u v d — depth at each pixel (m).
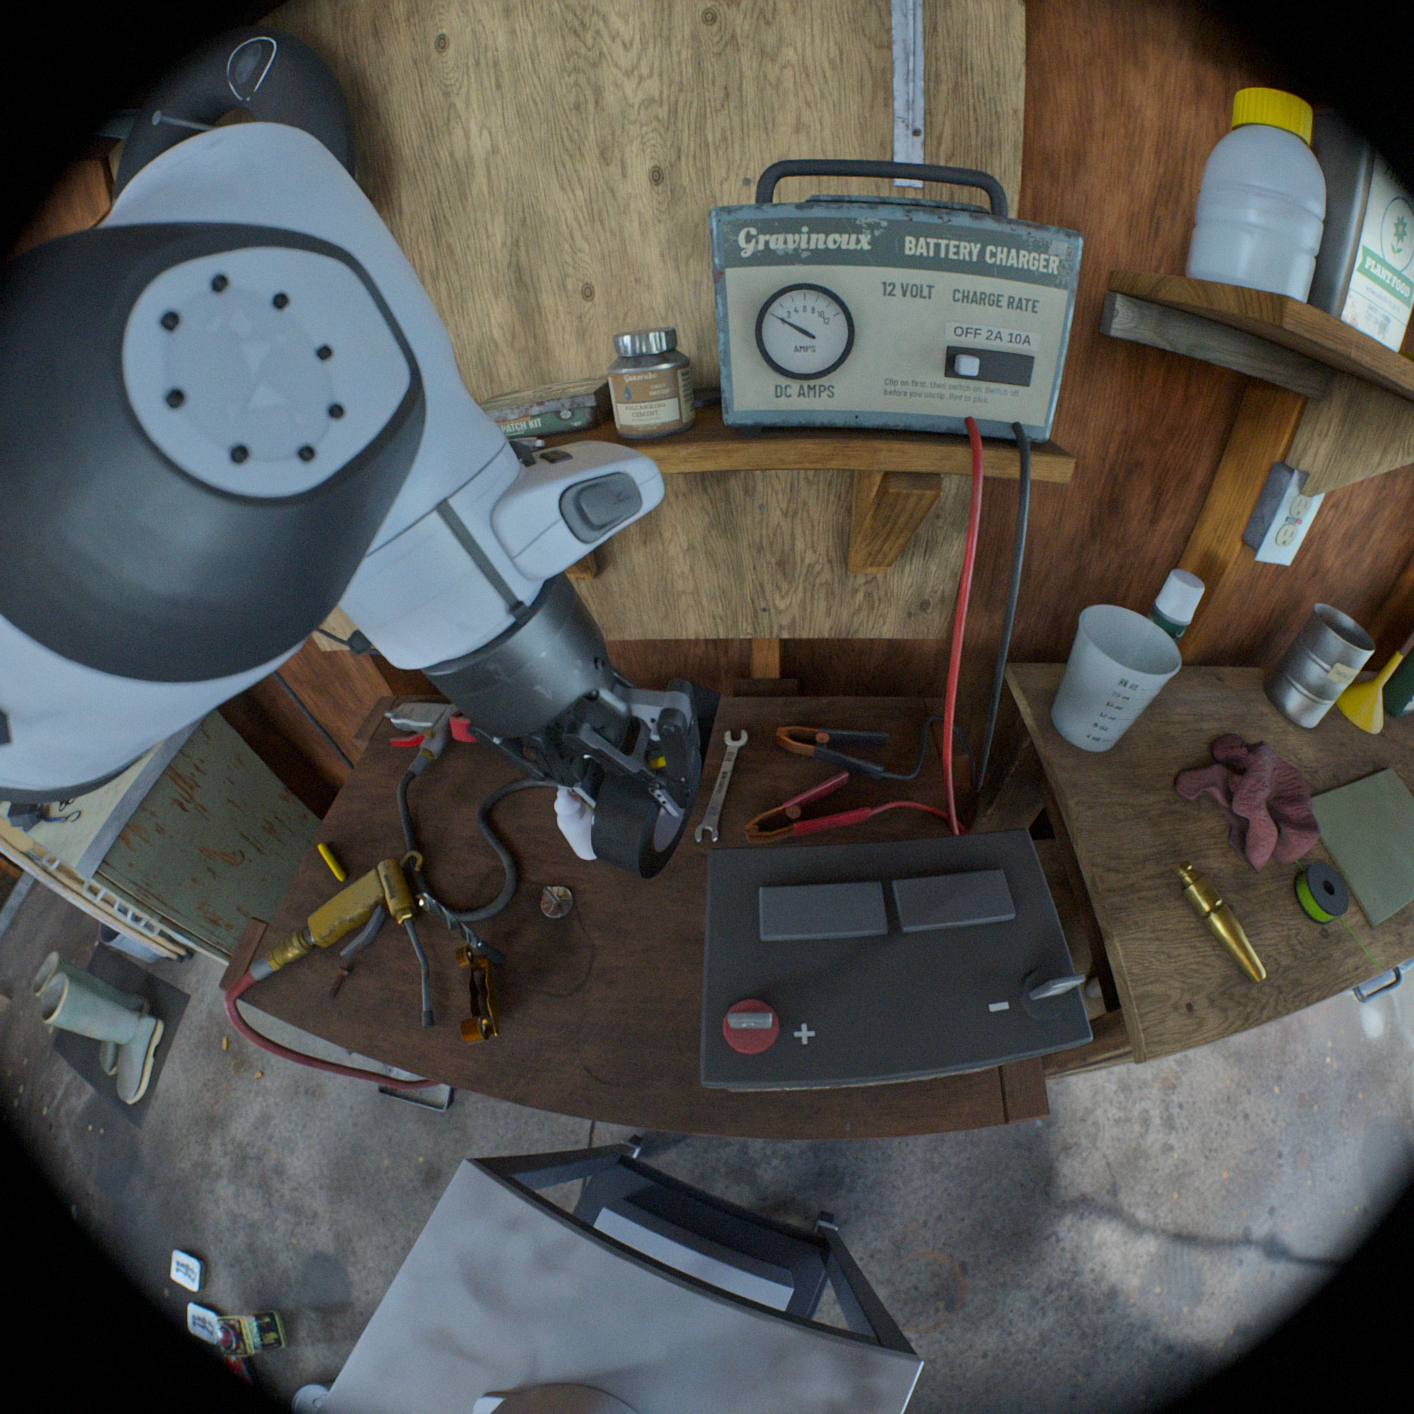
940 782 0.483
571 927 0.399
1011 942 0.224
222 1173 0.591
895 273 0.202
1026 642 0.665
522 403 0.307
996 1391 0.350
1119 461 0.466
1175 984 0.285
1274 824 0.327
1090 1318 0.411
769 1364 0.195
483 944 0.347
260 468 0.056
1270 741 0.438
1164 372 0.384
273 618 0.066
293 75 0.135
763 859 0.275
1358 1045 0.581
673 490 0.454
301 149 0.065
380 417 0.082
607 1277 0.251
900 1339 0.219
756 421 0.270
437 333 0.121
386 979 0.357
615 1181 0.606
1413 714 0.418
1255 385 0.349
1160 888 0.347
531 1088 0.300
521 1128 0.811
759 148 0.249
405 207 0.266
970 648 0.682
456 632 0.155
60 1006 0.521
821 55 0.194
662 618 0.561
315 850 0.453
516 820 0.482
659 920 0.402
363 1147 0.730
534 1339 0.204
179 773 0.633
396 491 0.101
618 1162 0.634
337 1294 0.467
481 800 0.501
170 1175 0.533
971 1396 0.354
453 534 0.139
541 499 0.158
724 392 0.260
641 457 0.175
